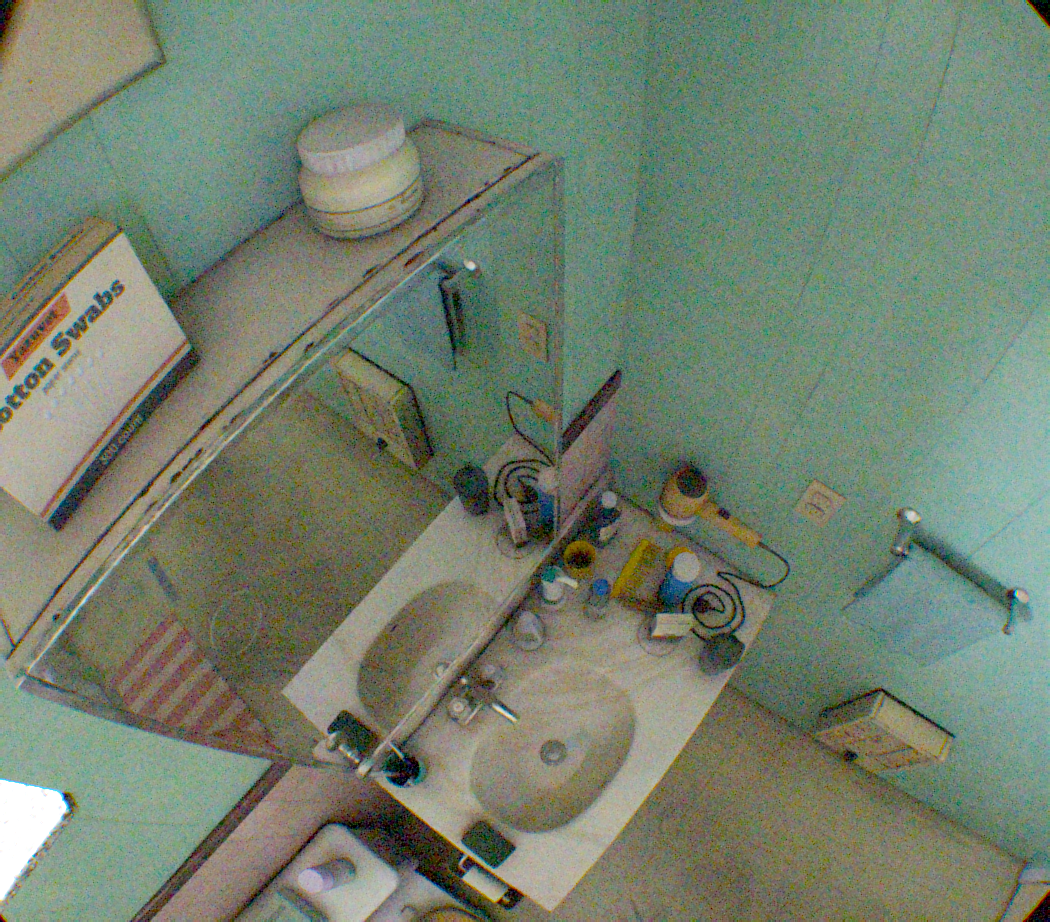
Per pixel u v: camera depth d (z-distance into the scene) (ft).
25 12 0.392
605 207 2.373
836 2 1.290
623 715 4.089
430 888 4.350
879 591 2.935
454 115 1.401
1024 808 3.669
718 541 4.313
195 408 0.892
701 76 1.867
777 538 3.771
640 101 2.099
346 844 3.531
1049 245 1.329
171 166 0.878
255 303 1.007
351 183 0.971
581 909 5.132
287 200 1.156
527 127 1.667
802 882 4.989
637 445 4.116
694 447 3.695
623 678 4.027
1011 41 0.949
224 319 0.994
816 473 3.079
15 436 0.647
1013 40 0.941
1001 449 2.040
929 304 1.902
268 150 1.038
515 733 4.225
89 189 0.762
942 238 1.669
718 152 2.096
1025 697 2.842
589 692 4.287
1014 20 0.886
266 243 1.100
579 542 4.299
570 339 2.814
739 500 3.769
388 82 1.167
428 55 1.201
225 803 2.319
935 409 2.208
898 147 1.550
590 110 1.872
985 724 3.386
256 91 0.925
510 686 4.046
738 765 5.850
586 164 2.062
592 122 1.927
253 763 2.367
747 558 4.207
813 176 1.890
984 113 1.211
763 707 6.169
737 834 5.425
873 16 1.242
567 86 1.690
